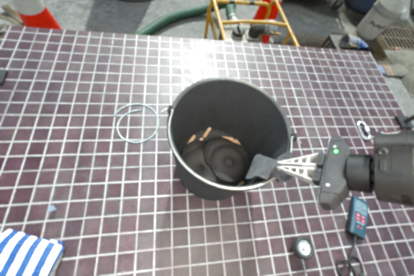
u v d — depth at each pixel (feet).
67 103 2.433
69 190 2.038
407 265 2.234
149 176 2.217
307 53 3.500
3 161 2.061
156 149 2.359
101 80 2.642
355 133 2.909
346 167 1.094
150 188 2.166
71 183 2.068
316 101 3.056
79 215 1.960
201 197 2.175
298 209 2.312
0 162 2.053
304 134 2.765
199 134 2.484
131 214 2.032
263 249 2.080
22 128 2.228
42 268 1.702
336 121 2.950
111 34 3.006
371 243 2.275
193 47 3.144
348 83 3.335
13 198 1.938
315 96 3.096
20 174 2.034
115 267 1.831
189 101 1.845
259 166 1.613
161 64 2.905
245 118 2.179
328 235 2.239
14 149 2.125
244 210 2.217
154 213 2.069
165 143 2.407
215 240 2.048
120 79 2.692
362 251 2.222
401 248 2.303
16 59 2.584
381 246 2.278
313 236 2.210
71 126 2.321
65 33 2.883
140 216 2.037
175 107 1.622
